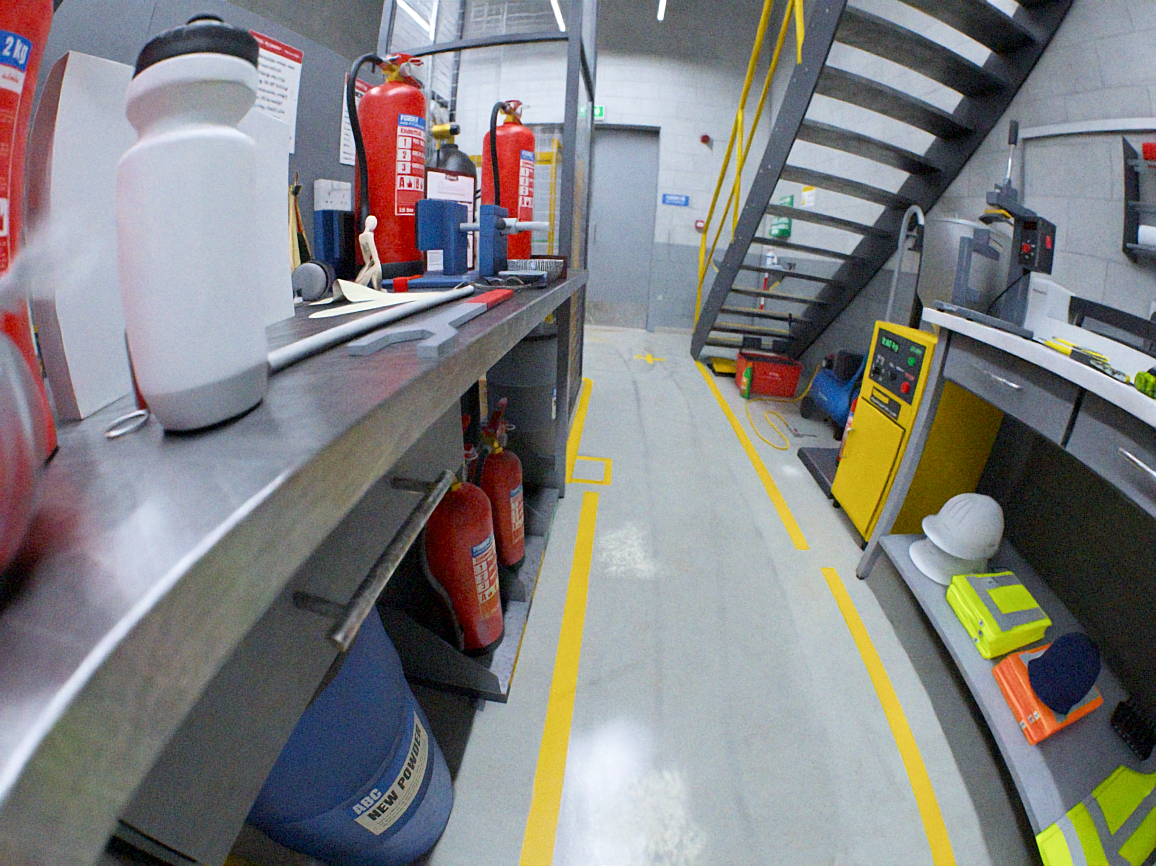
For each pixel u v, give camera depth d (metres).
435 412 0.245
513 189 1.003
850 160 2.202
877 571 1.211
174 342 0.118
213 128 0.100
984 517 0.807
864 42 0.945
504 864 0.476
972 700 0.666
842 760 0.633
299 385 0.200
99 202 0.123
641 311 4.910
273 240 0.364
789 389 2.871
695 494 1.679
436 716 0.764
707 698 0.840
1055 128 0.576
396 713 0.410
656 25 3.259
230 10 0.368
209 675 0.075
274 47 0.540
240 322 0.143
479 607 0.825
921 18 1.027
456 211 0.729
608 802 0.611
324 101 0.794
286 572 0.116
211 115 0.099
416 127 0.665
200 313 0.123
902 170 1.538
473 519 0.745
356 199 0.694
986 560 0.835
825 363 2.390
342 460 0.152
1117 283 0.518
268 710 0.146
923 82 1.245
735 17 3.087
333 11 2.390
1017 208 0.600
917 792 0.498
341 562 0.231
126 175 0.081
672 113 3.722
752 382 2.880
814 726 0.731
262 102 0.590
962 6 0.550
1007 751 0.382
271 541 0.110
